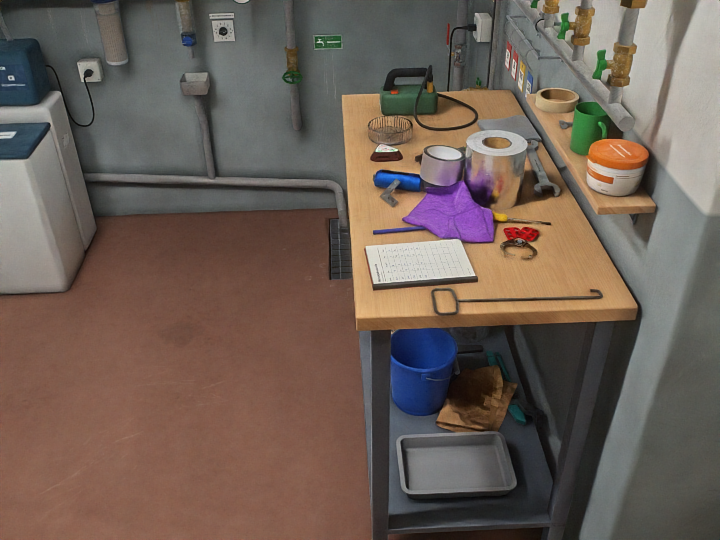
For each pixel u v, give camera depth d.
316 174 3.377
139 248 3.211
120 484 2.150
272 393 2.453
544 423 2.134
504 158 1.627
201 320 2.784
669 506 1.585
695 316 1.273
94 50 3.003
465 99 2.271
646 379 1.403
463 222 1.636
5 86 2.750
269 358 2.598
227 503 2.089
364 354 2.339
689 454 1.487
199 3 2.914
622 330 1.512
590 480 1.749
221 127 3.225
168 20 2.947
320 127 3.245
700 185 1.169
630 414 1.487
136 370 2.558
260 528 2.018
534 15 1.725
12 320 2.803
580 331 1.779
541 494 1.880
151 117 3.186
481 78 2.847
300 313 2.810
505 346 2.360
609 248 1.570
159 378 2.522
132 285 2.981
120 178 3.293
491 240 1.580
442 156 1.778
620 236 1.507
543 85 2.015
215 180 3.321
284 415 2.369
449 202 1.731
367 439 2.044
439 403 2.108
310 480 2.151
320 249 3.180
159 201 3.427
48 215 2.772
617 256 1.526
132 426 2.340
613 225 1.543
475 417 2.086
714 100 1.117
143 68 3.058
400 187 1.773
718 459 1.499
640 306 1.419
